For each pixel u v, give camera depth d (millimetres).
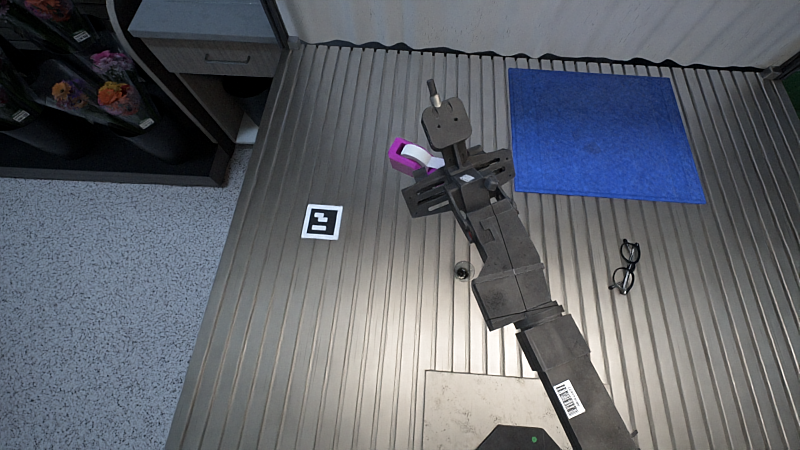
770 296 727
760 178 833
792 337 689
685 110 910
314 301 703
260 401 631
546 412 617
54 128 1502
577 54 968
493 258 291
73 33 1300
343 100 921
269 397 645
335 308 705
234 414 623
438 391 628
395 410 639
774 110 914
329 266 732
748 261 750
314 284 716
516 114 891
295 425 617
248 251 742
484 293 282
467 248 764
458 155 353
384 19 906
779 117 905
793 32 869
